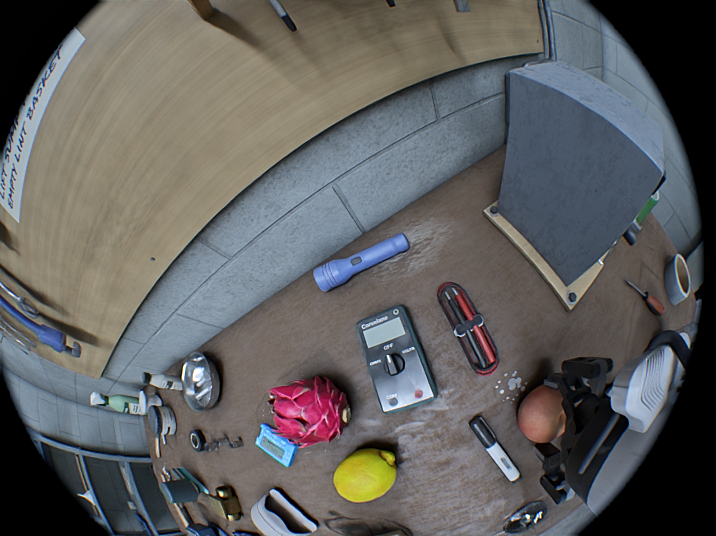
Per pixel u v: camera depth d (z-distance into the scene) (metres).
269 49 0.125
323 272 0.353
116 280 0.213
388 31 0.137
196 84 0.121
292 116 0.190
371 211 0.375
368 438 0.244
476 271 0.289
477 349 0.226
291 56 0.138
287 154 0.222
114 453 0.450
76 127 0.061
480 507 0.117
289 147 0.216
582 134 0.082
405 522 0.145
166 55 0.081
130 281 0.230
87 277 0.174
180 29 0.067
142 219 0.186
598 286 0.175
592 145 0.077
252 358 0.388
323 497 0.209
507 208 0.265
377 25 0.129
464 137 0.314
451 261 0.314
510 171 0.213
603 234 0.107
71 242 0.128
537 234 0.225
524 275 0.251
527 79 0.098
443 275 0.310
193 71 0.109
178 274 0.294
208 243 0.283
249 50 0.118
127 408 0.390
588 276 0.184
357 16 0.117
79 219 0.124
